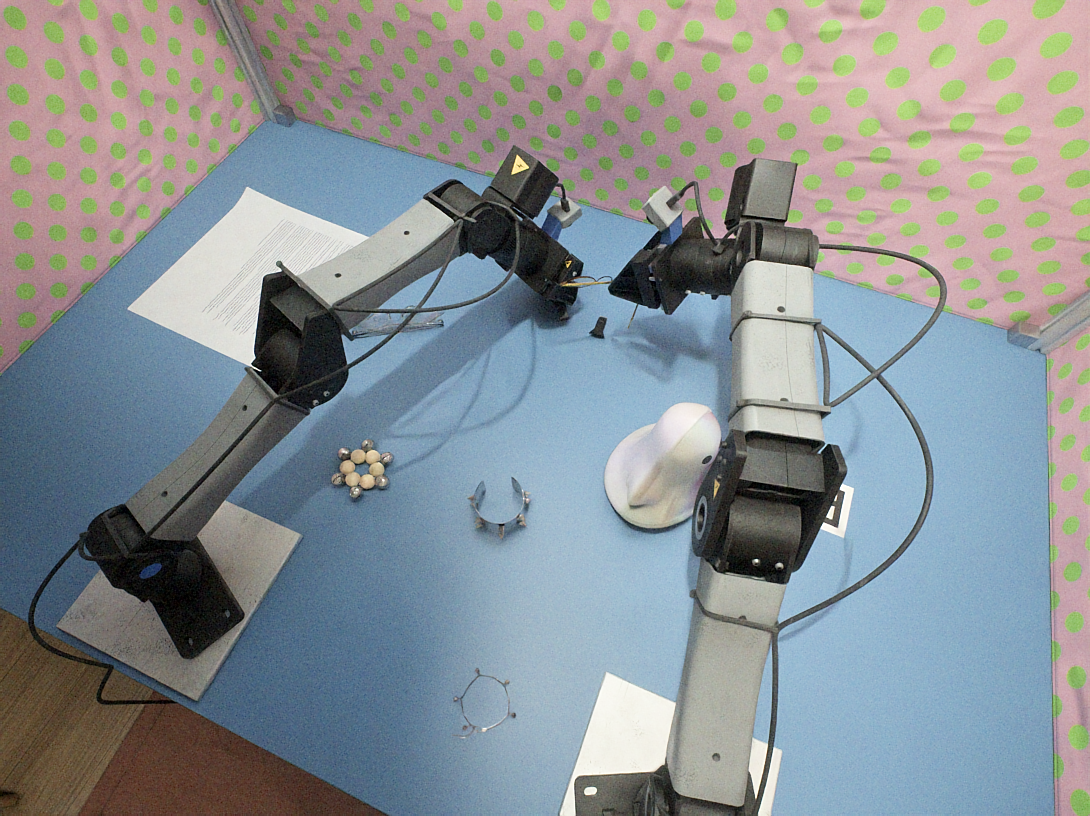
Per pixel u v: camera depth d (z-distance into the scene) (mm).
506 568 692
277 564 682
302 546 703
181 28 888
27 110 738
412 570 690
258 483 742
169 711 1341
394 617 664
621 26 723
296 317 538
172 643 639
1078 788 564
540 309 885
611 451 769
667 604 674
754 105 740
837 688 632
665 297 630
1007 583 689
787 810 578
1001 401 813
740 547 421
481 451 767
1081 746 577
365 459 747
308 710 617
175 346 845
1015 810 580
